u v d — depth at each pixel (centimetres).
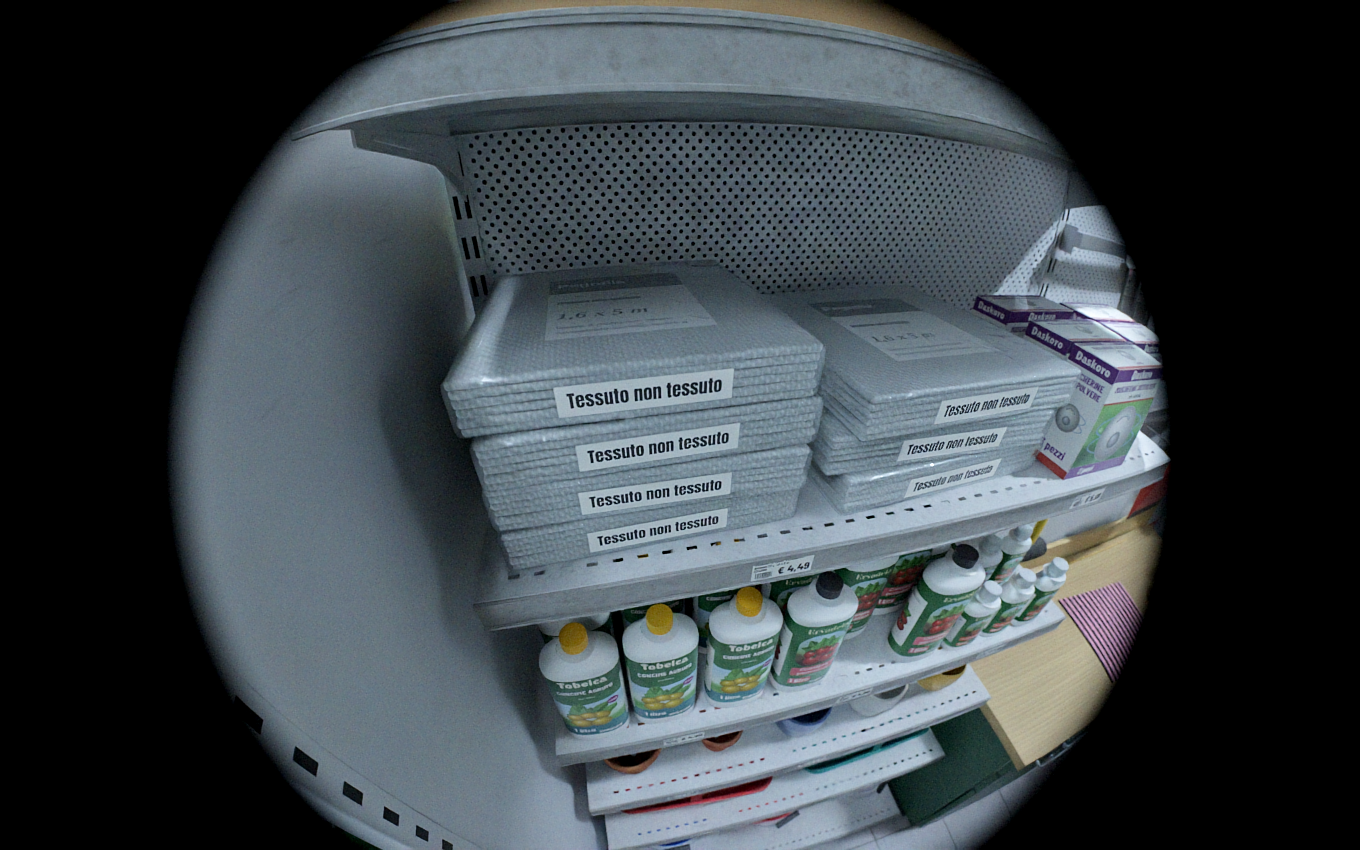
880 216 65.0
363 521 28.6
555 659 51.5
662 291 46.5
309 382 24.2
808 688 69.4
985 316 59.3
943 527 45.6
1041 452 53.0
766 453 39.4
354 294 30.4
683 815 107.0
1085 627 115.9
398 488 34.8
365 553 28.3
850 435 41.6
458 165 46.8
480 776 40.7
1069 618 119.8
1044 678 105.6
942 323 52.6
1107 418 45.1
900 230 63.4
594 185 52.7
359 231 31.5
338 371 27.6
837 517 46.5
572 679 51.7
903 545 46.2
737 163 54.2
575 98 35.6
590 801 84.3
